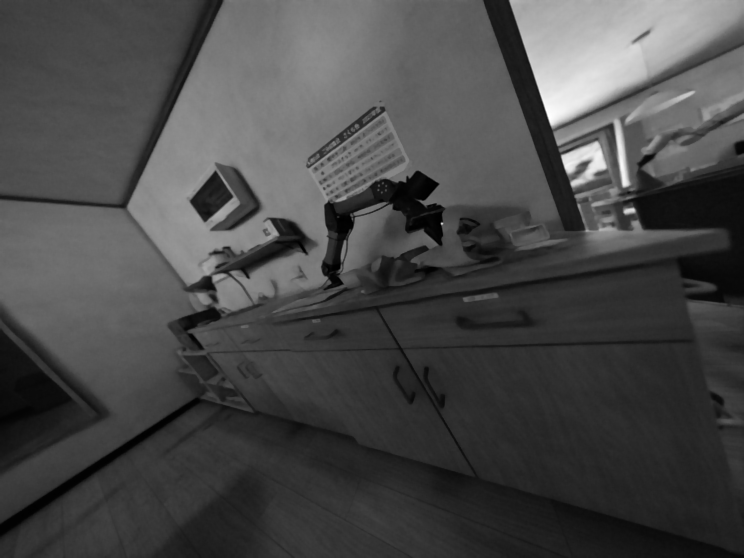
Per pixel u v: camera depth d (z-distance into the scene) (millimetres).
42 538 795
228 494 734
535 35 1259
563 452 374
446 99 561
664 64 2134
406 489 578
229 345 883
